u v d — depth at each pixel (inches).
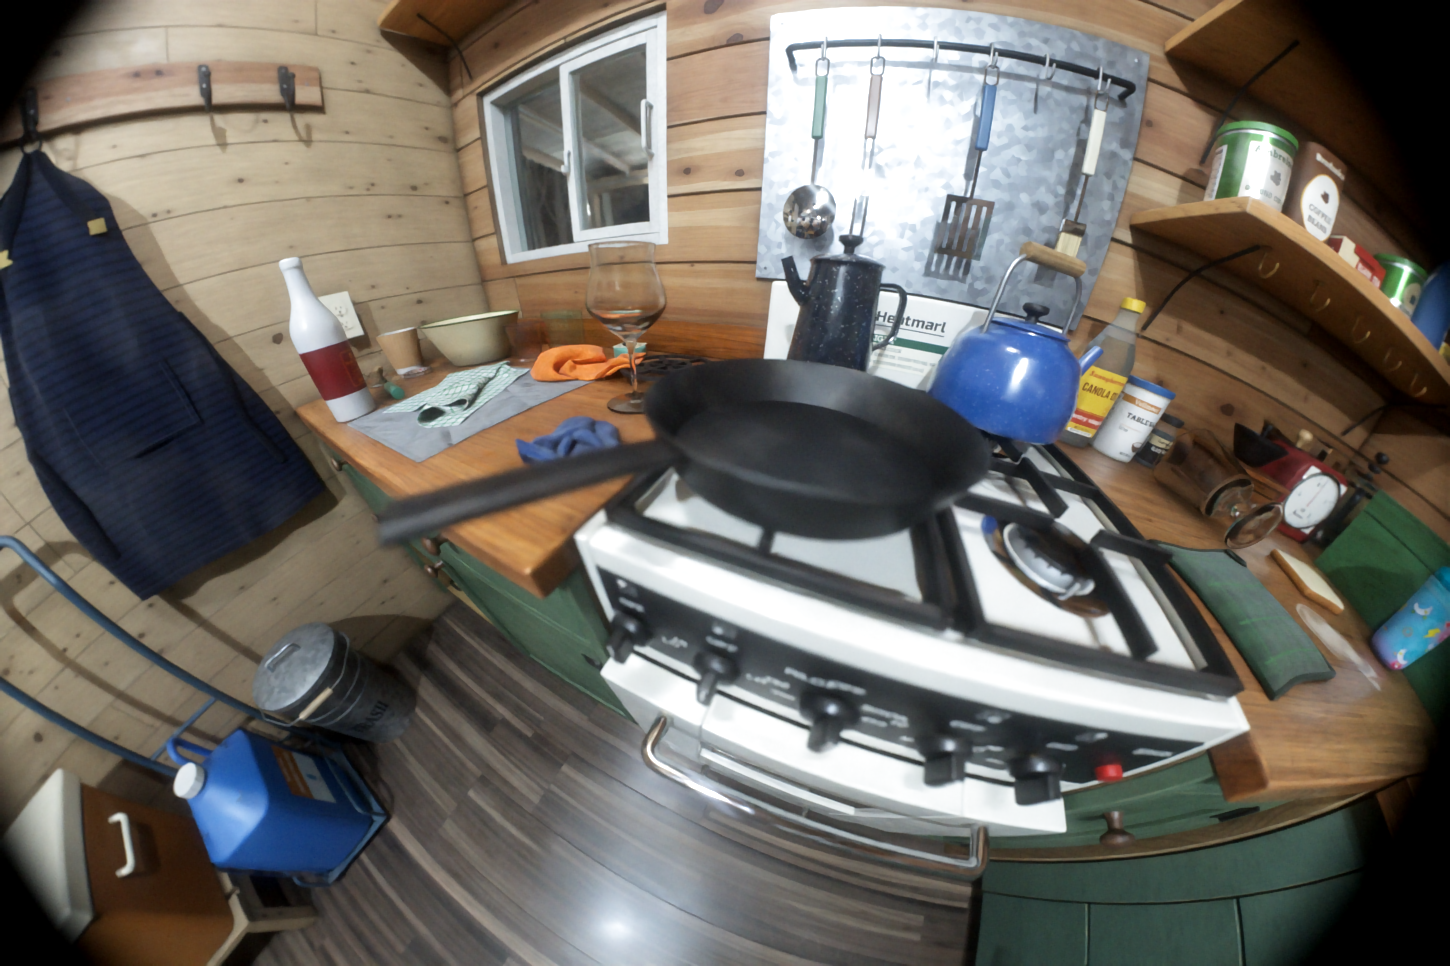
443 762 24.47
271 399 17.77
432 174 22.73
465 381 20.62
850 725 6.97
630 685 11.16
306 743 19.86
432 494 4.28
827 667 6.80
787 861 19.68
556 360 20.04
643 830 22.00
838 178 15.72
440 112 19.77
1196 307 9.06
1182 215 5.87
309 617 23.20
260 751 12.53
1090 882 6.77
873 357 19.78
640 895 17.37
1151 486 11.16
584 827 21.77
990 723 5.58
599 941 13.91
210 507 13.60
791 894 17.32
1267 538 6.65
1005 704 4.99
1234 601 4.29
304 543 22.47
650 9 12.01
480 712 29.64
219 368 12.45
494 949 11.83
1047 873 9.66
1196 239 6.54
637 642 9.46
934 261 16.25
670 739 16.73
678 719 10.78
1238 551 6.45
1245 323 7.17
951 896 14.73
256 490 17.11
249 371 15.57
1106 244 10.59
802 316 14.73
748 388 13.05
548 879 17.61
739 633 7.51
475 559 13.26
